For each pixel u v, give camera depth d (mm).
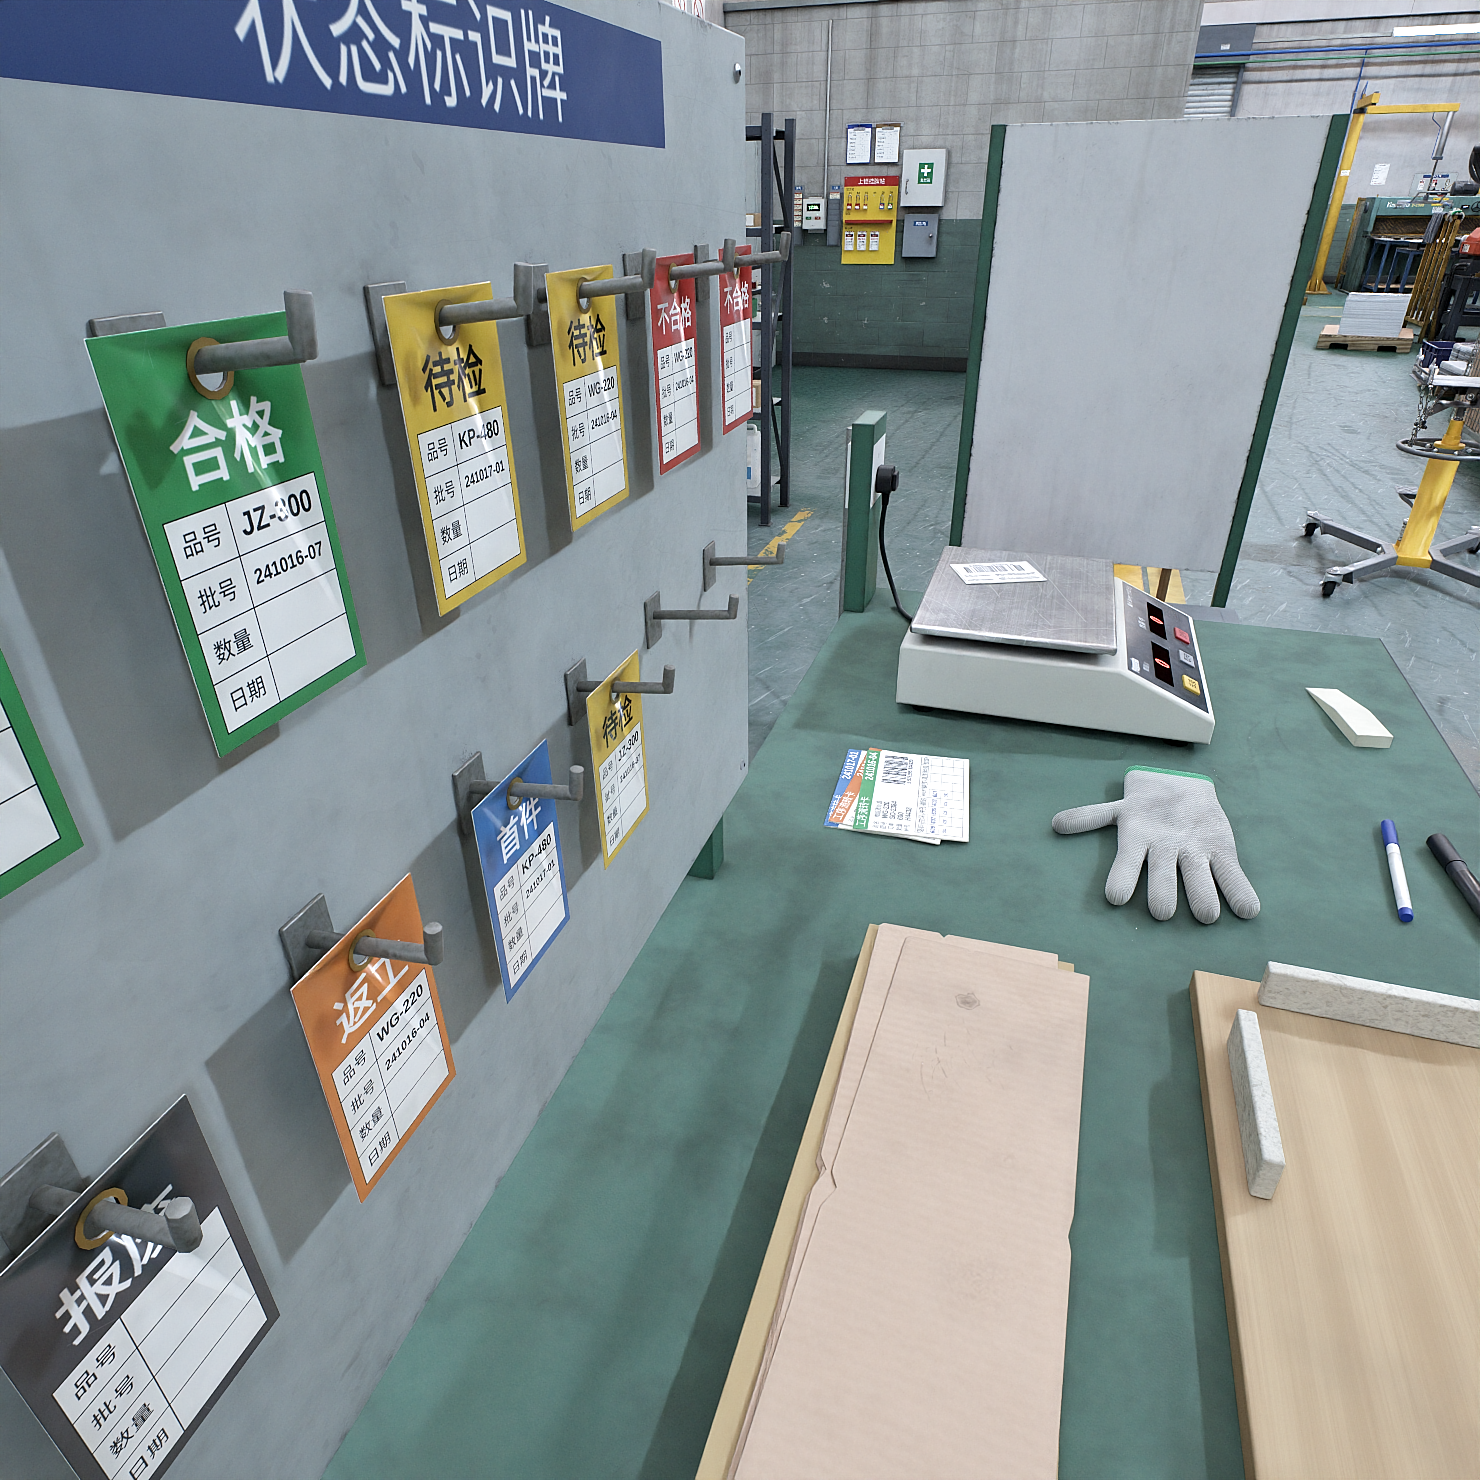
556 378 382
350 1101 321
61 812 207
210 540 235
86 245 218
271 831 299
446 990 412
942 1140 560
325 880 327
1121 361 2220
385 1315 403
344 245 293
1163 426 2256
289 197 270
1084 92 7387
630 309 481
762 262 552
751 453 4589
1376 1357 470
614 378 430
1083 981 672
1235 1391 472
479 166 351
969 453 2412
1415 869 838
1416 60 14957
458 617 380
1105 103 7379
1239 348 2136
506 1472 447
